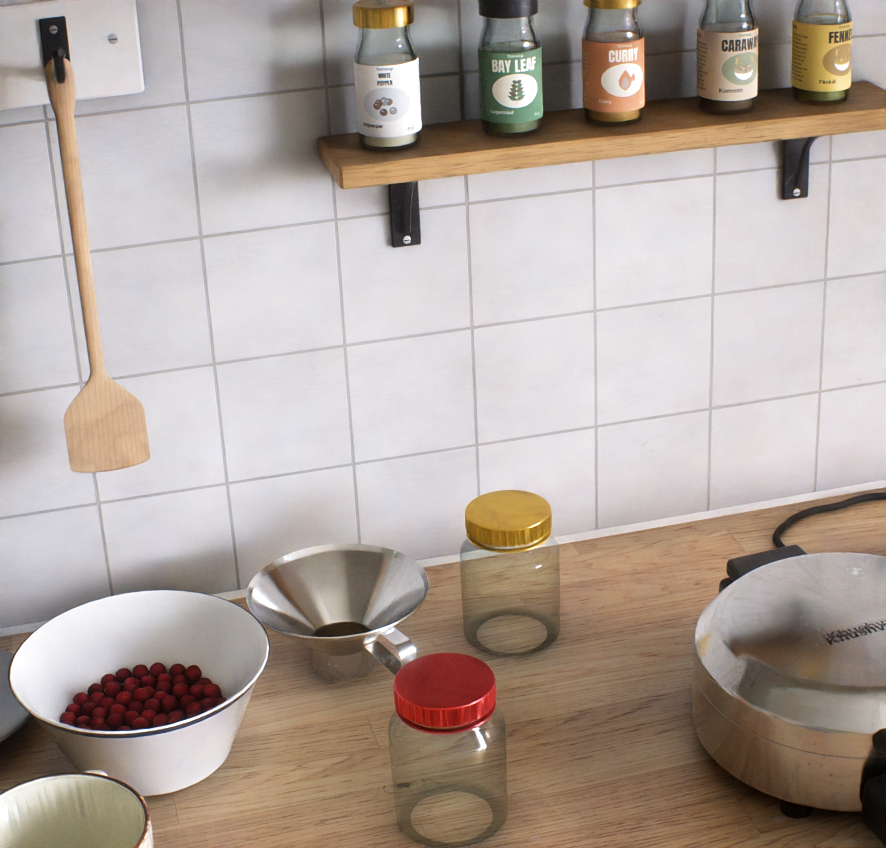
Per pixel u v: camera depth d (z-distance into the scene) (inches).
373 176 45.86
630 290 53.13
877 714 40.97
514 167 46.82
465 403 53.21
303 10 46.95
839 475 58.09
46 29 44.54
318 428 52.23
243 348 50.54
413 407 52.79
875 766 41.28
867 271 55.12
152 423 50.73
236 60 47.02
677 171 51.91
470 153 46.37
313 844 42.62
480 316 52.15
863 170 53.58
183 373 50.36
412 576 50.06
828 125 48.80
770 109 49.36
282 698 48.58
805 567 46.65
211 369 50.54
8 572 51.43
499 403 53.52
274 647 51.03
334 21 47.30
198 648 47.86
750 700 42.21
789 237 53.85
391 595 50.22
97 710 45.87
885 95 50.51
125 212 47.94
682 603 52.36
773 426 56.56
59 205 47.34
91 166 47.14
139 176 47.62
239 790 44.74
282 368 51.13
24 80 45.04
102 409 47.58
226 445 51.65
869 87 51.40
